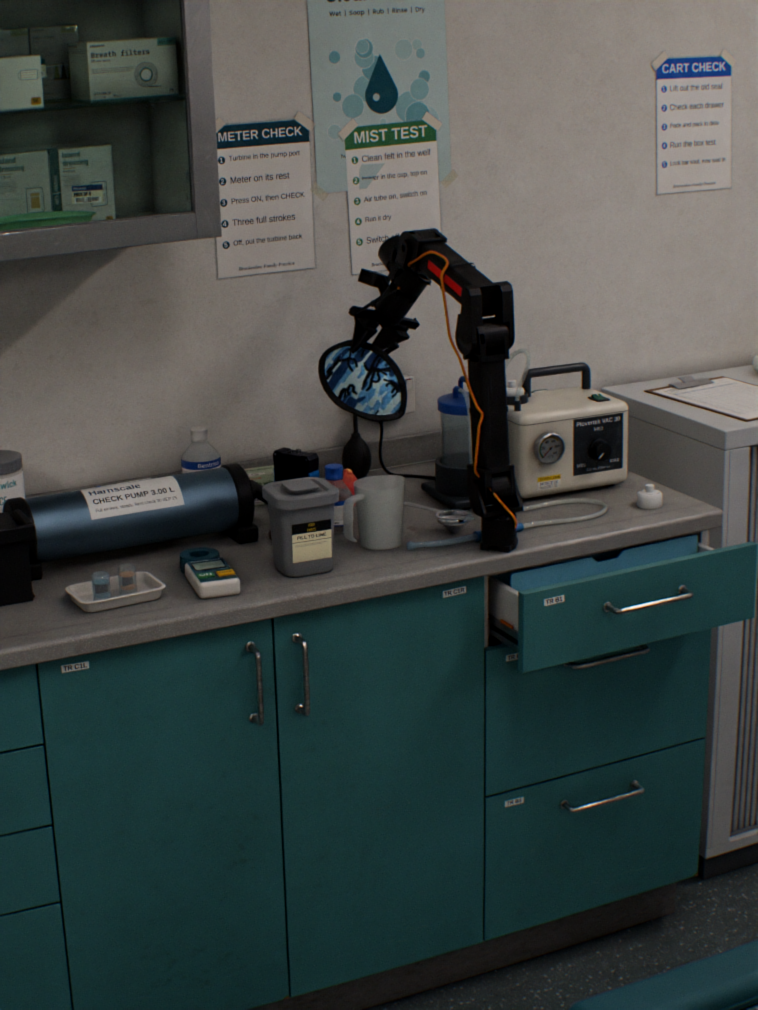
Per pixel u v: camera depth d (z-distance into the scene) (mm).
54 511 2824
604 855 3108
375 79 3180
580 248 3449
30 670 2564
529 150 3348
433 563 2801
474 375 2803
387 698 2828
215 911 2799
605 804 3077
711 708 3310
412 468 3363
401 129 3226
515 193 3359
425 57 3210
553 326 3468
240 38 3059
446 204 3304
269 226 3168
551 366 3196
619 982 3084
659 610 2854
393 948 2966
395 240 3032
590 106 3379
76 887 2685
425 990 3107
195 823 2742
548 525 2964
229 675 2700
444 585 2818
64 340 3068
